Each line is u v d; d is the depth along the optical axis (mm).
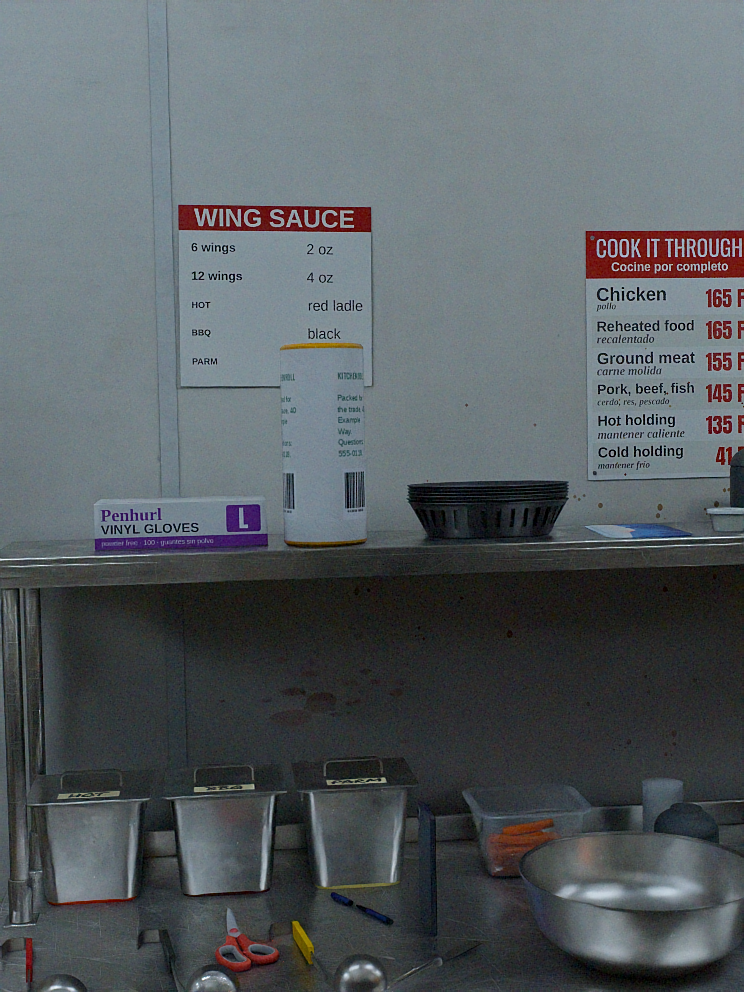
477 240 2158
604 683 2222
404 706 2184
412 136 2136
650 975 1601
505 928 1790
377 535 2044
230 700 2150
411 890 1943
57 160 2074
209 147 2100
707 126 2192
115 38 2075
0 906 1911
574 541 1885
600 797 2231
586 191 2174
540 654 2206
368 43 2121
